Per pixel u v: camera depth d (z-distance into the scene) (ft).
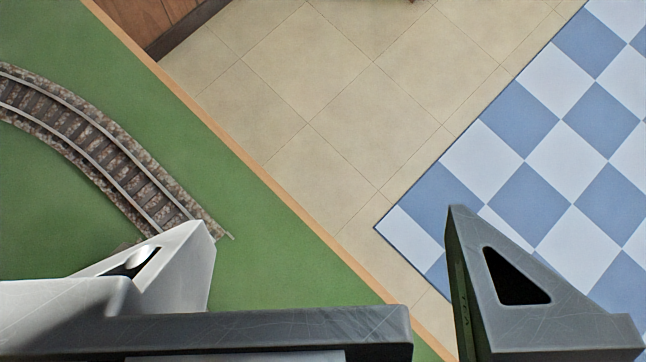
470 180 4.407
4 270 1.593
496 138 4.526
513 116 4.593
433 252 4.223
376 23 4.734
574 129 4.612
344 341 0.242
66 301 0.281
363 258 4.182
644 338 4.193
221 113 4.390
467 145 4.486
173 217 1.660
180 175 1.714
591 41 4.857
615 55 4.841
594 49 4.838
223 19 4.613
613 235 4.392
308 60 4.582
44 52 1.782
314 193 4.283
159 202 1.662
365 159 4.395
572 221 4.392
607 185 4.503
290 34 4.631
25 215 1.640
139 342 0.255
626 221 4.434
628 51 4.864
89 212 1.659
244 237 1.681
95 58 1.792
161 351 0.251
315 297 1.652
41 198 1.657
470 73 4.686
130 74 1.788
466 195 4.370
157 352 0.253
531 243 4.313
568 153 4.548
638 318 4.230
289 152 4.354
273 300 1.639
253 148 4.336
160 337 0.256
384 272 4.168
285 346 0.244
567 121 4.626
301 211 1.720
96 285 0.287
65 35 1.804
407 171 4.400
